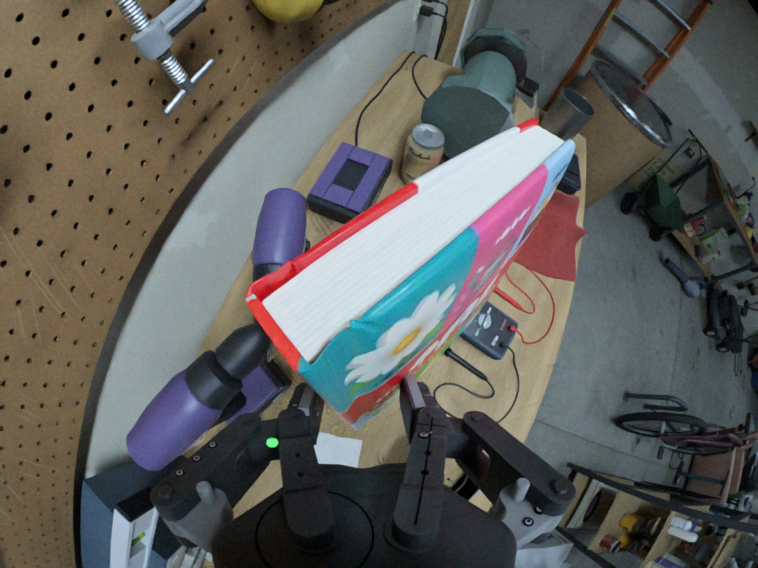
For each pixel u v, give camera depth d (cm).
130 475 25.1
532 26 112.9
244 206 40.3
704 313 142.6
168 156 20.0
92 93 9.5
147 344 30.3
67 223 12.6
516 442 8.5
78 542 14.8
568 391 128.6
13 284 8.7
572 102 49.6
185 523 5.2
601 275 145.6
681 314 141.4
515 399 42.9
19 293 9.4
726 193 72.2
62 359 14.8
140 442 17.9
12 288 8.6
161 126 17.4
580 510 94.3
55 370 14.0
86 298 16.7
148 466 18.2
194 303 38.3
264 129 34.8
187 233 30.7
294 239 28.8
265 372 36.7
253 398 35.6
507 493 6.9
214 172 30.2
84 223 14.2
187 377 20.2
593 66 73.3
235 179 34.9
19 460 8.0
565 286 48.2
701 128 77.0
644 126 67.0
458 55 92.8
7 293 8.2
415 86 59.4
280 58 25.5
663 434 86.3
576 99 48.0
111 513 16.7
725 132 58.4
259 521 5.5
